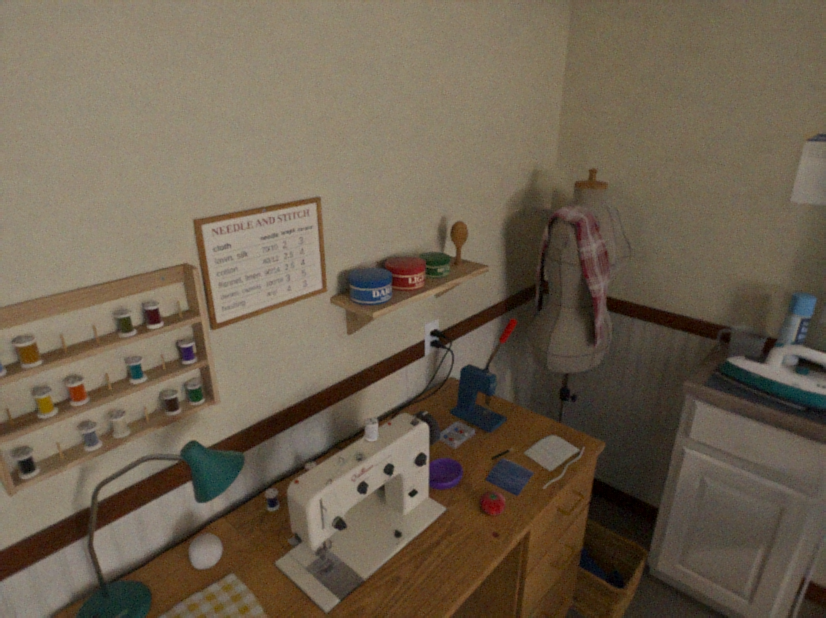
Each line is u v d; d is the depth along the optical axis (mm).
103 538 1125
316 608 1088
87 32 871
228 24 1035
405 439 1223
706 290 1889
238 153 1121
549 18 1832
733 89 1663
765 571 1663
